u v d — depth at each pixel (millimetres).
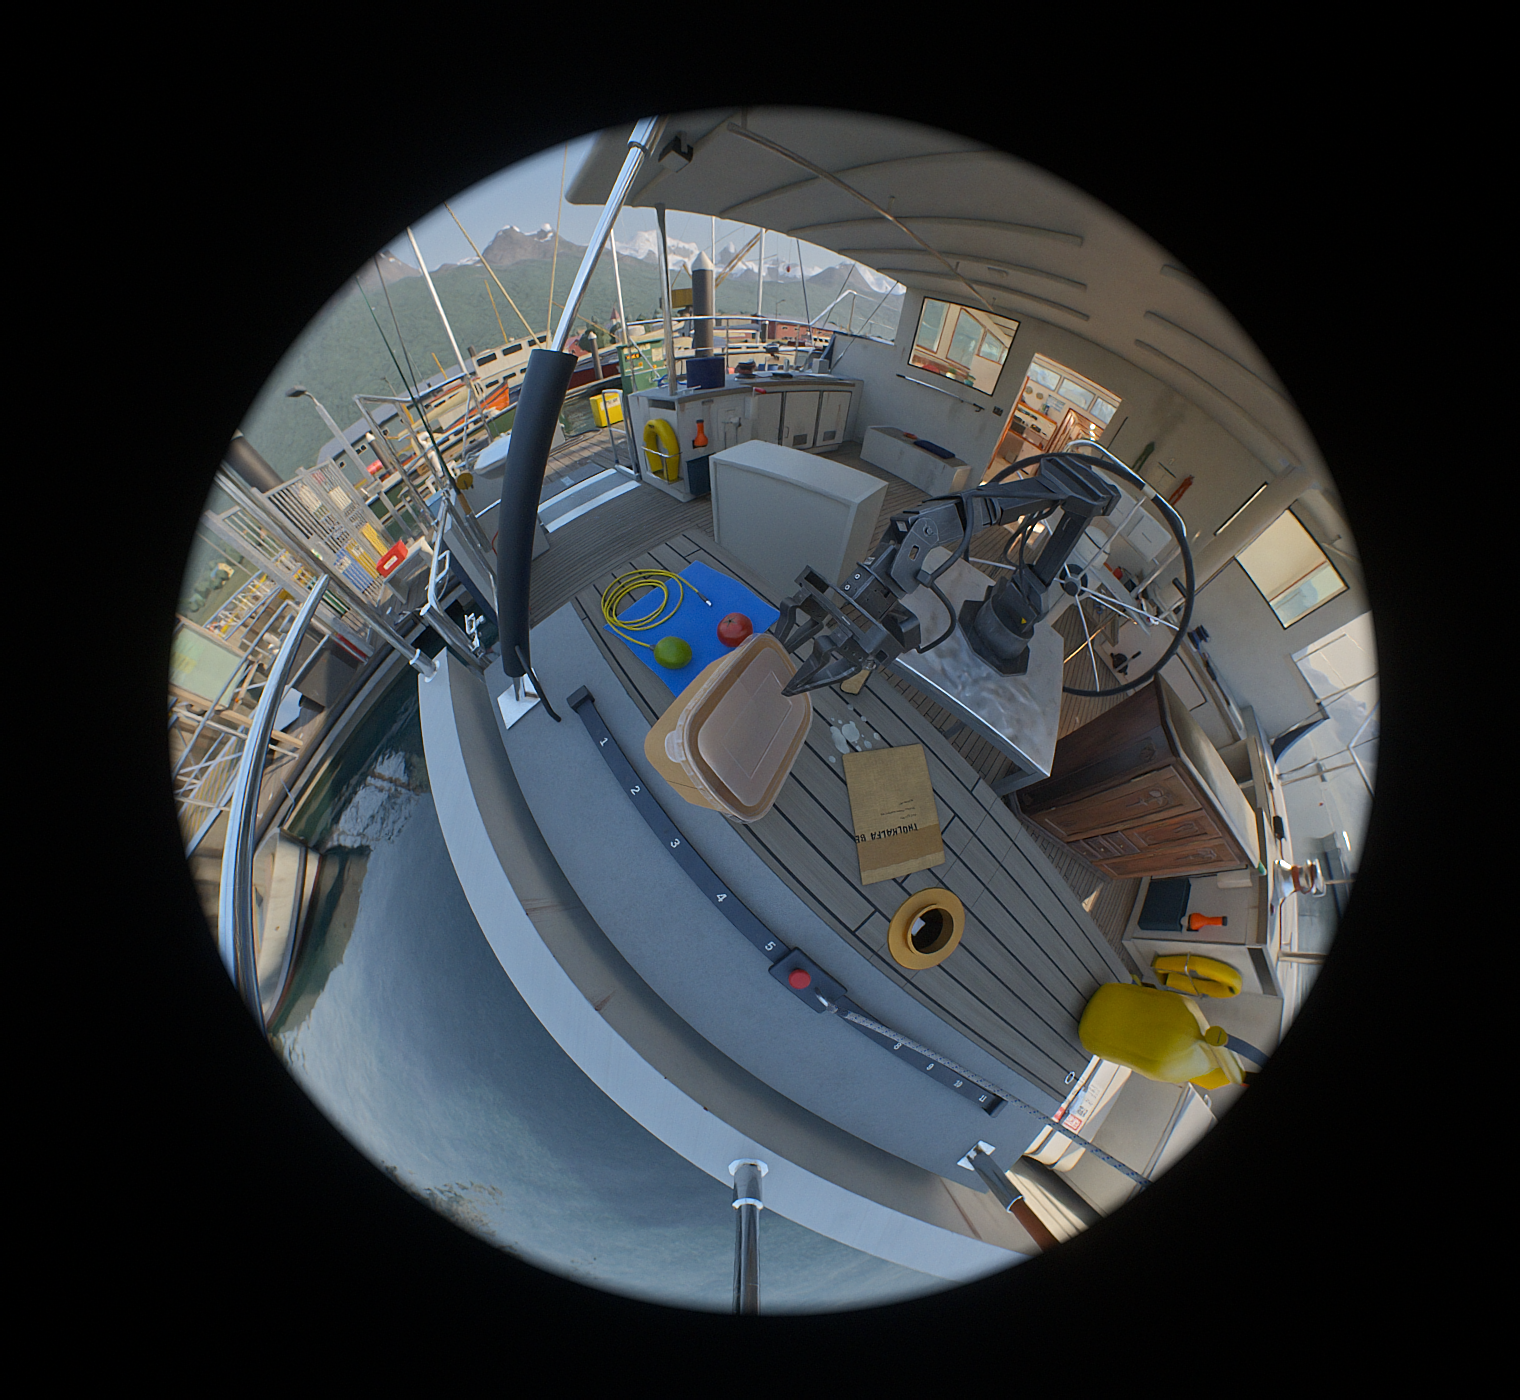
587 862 417
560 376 164
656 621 611
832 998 321
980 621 581
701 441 1710
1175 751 431
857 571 295
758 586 665
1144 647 1420
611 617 606
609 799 464
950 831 469
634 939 373
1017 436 3767
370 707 1745
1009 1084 217
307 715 1096
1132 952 811
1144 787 590
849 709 554
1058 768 1002
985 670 569
